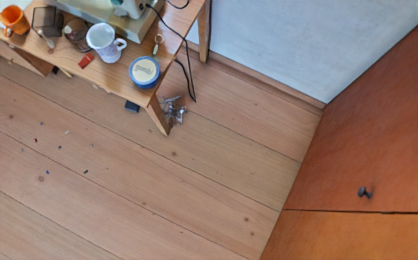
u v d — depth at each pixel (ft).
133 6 3.470
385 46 3.913
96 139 6.232
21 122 6.278
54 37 3.972
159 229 5.940
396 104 3.014
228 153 6.211
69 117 6.306
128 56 3.931
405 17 3.328
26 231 5.893
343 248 2.748
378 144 3.033
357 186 3.078
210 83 6.460
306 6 3.950
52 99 6.371
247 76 6.495
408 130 2.562
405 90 2.943
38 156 6.158
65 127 6.269
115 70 3.896
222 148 6.227
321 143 5.201
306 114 6.366
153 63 3.755
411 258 1.812
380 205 2.474
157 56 3.912
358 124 3.856
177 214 5.993
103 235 5.905
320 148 5.121
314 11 3.965
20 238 5.867
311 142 5.946
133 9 3.522
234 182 6.112
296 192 5.327
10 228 5.898
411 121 2.575
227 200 6.049
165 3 4.068
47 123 6.279
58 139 6.224
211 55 6.435
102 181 6.087
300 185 5.285
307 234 3.836
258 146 6.241
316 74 5.359
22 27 3.812
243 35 5.293
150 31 3.994
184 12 4.047
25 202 5.993
